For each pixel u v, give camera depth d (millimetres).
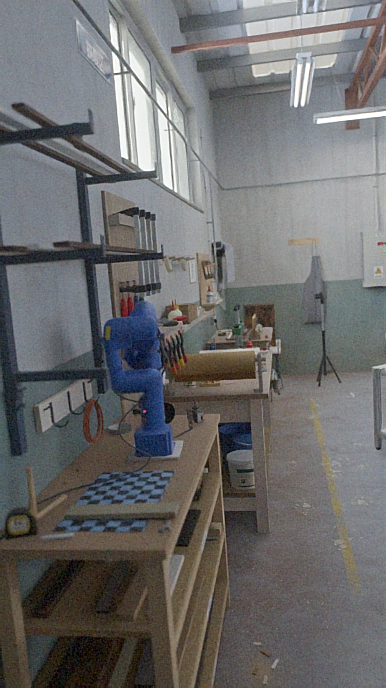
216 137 7247
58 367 1881
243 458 3269
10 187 1610
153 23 3762
